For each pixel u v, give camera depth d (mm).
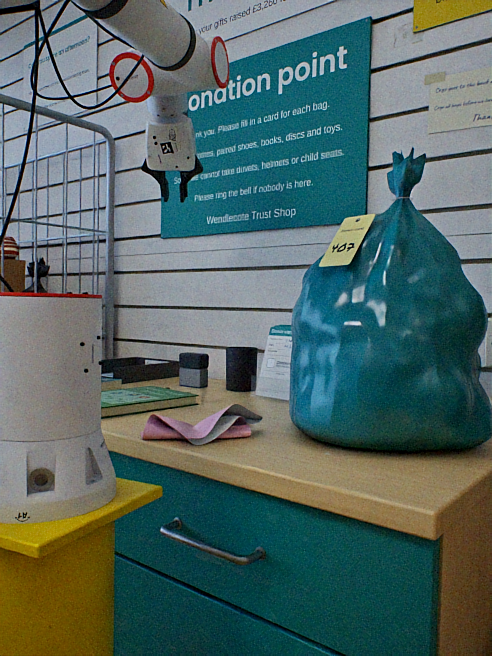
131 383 1330
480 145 1031
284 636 650
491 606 706
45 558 521
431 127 1084
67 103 1818
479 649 670
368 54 1156
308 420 758
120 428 852
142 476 800
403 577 559
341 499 586
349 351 719
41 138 1924
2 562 516
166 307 1571
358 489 587
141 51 786
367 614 584
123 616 832
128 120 1640
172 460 742
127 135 1662
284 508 647
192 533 740
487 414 740
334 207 1211
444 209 1085
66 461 537
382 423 697
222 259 1424
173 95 1057
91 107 789
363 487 594
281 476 634
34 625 520
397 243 733
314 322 775
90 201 1759
